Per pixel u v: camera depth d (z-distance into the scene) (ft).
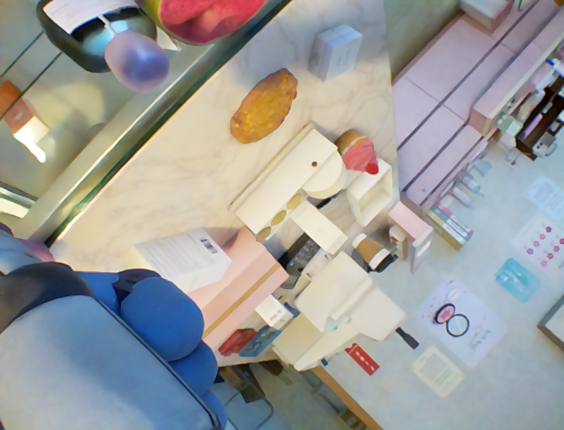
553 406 8.455
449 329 9.431
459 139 9.291
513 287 9.310
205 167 1.699
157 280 0.333
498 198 9.892
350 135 2.336
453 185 9.534
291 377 18.555
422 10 8.829
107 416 0.164
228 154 1.749
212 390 15.318
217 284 2.195
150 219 1.673
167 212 1.722
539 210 9.584
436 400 9.108
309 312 3.927
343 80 1.980
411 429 9.071
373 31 1.866
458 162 9.315
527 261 9.376
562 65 8.905
